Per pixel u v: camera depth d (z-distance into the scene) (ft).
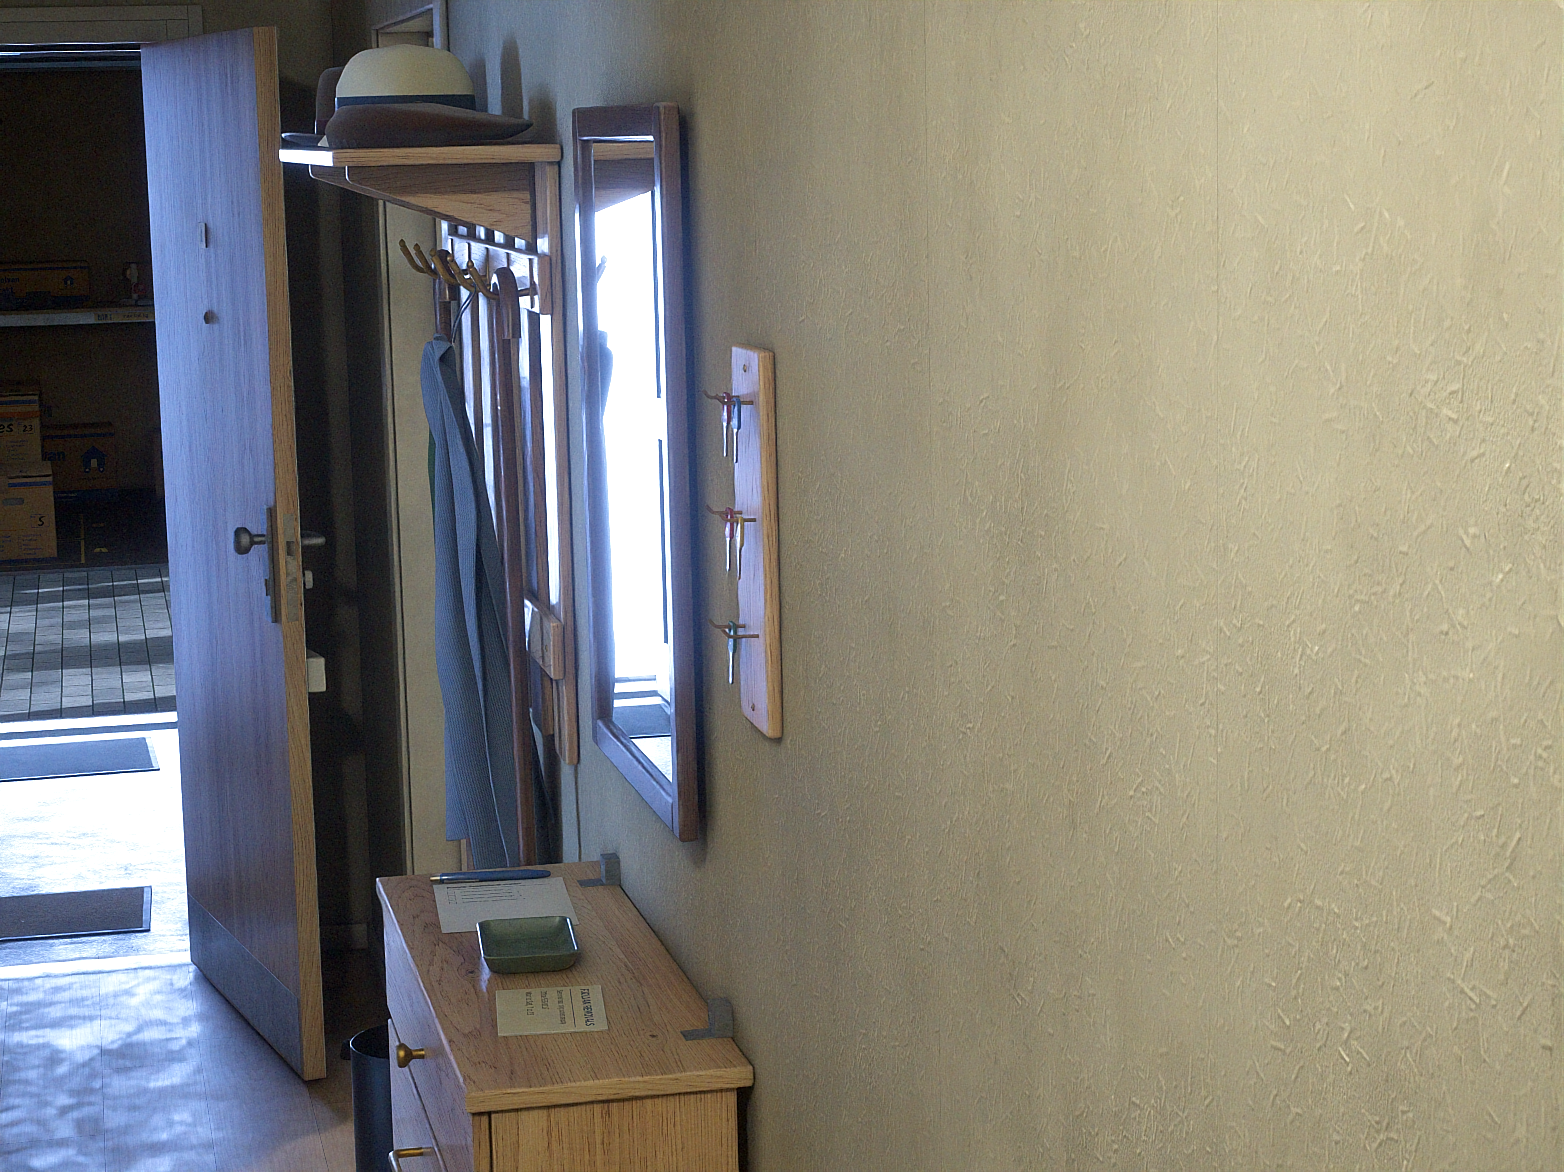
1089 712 5.728
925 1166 7.103
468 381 14.239
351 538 21.624
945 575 6.645
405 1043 10.733
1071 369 5.715
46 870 24.659
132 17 20.707
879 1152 7.532
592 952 10.230
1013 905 6.286
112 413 51.055
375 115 11.481
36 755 29.190
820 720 7.885
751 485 8.331
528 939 10.364
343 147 11.632
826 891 7.930
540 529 12.377
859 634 7.428
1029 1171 6.283
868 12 7.007
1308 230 4.579
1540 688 3.925
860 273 7.216
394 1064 11.220
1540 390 3.878
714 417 8.993
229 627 19.729
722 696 9.115
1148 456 5.328
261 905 19.565
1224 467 4.974
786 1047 8.519
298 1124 18.179
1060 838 5.948
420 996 9.895
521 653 11.929
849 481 7.437
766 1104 8.830
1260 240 4.766
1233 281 4.888
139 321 48.587
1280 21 4.638
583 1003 9.608
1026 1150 6.296
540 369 12.281
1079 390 5.677
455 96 12.385
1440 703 4.222
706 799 9.452
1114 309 5.458
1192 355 5.088
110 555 43.239
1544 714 3.919
